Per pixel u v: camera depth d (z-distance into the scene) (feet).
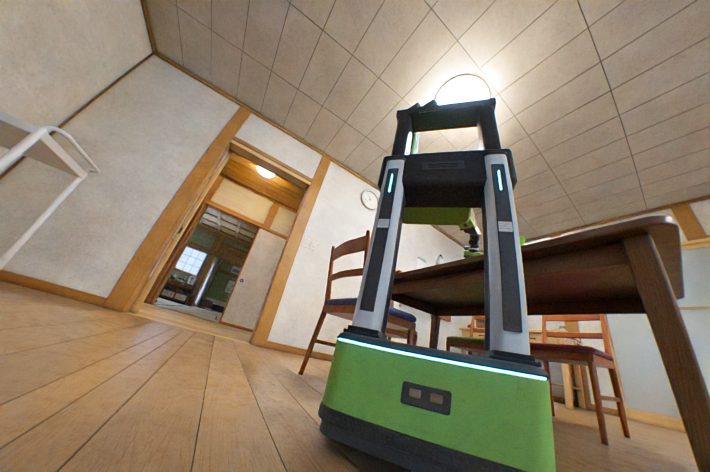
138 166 5.831
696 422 1.309
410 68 5.924
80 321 2.922
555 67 5.015
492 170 2.148
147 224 5.659
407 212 3.334
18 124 2.736
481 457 1.128
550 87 5.428
